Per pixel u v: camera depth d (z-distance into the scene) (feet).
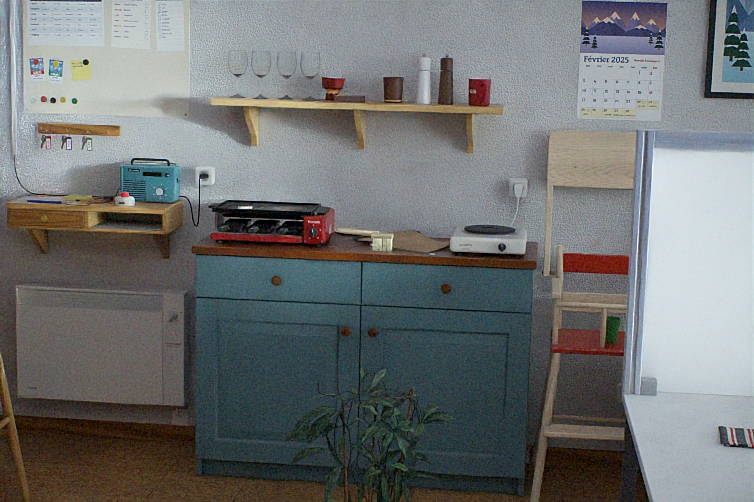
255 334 16.420
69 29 17.416
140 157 17.609
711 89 16.619
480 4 16.806
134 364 17.750
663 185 11.064
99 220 17.426
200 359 16.546
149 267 17.831
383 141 17.215
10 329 18.191
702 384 11.296
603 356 17.331
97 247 17.869
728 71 16.560
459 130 17.083
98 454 17.589
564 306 15.864
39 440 18.089
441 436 16.358
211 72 17.326
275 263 16.248
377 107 16.427
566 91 16.855
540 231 17.169
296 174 17.410
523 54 16.843
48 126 17.643
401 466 13.721
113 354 17.761
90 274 17.939
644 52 16.665
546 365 17.434
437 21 16.899
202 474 16.914
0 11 17.513
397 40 16.993
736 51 16.512
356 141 17.254
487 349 16.123
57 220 17.008
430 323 16.149
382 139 17.212
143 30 17.309
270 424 16.580
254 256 16.306
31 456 17.441
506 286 15.973
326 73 17.160
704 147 10.856
